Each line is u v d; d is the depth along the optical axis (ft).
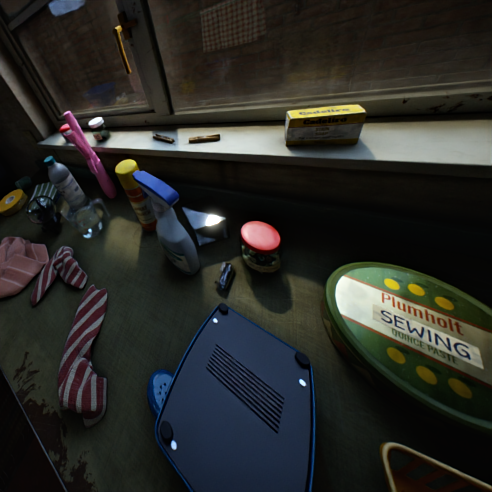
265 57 5.147
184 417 0.806
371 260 1.192
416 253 1.145
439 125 1.017
